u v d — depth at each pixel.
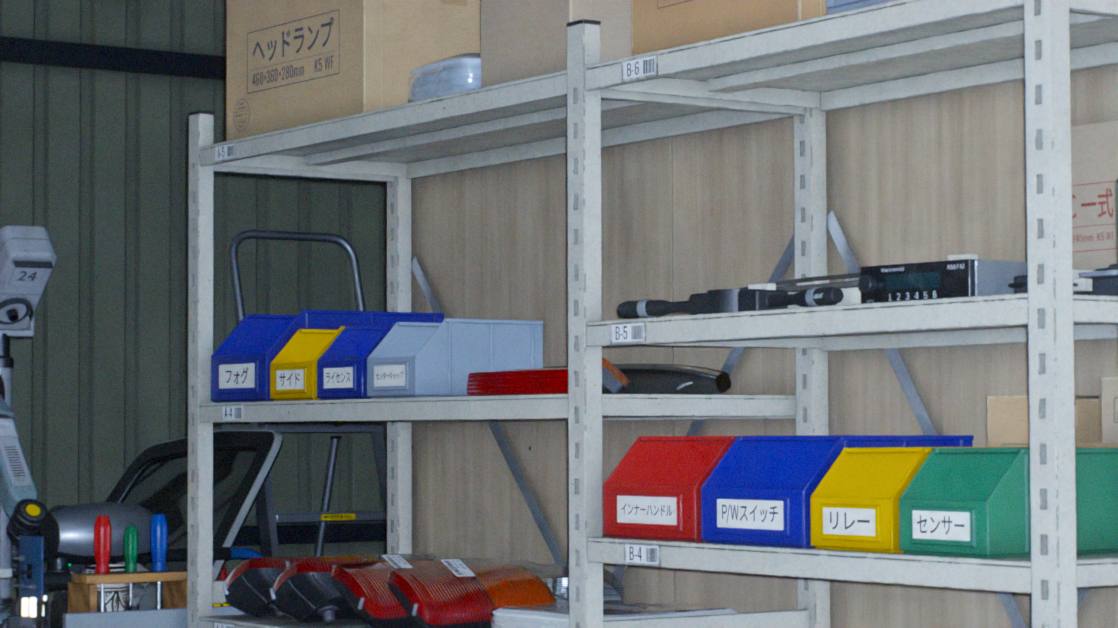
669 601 4.107
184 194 7.927
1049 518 2.781
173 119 7.933
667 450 3.568
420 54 4.224
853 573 3.050
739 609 3.957
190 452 4.528
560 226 4.390
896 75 3.609
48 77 7.685
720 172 4.022
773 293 3.311
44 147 7.681
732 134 3.999
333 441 7.457
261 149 4.334
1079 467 2.969
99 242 7.755
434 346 3.945
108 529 4.567
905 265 3.070
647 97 3.618
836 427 3.777
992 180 3.517
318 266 8.188
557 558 4.352
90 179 7.763
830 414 3.789
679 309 3.443
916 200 3.644
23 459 5.224
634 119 4.108
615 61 3.481
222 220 8.016
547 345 4.414
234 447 6.833
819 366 3.765
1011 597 3.450
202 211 4.528
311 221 8.183
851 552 3.054
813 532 3.133
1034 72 2.816
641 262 4.192
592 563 3.516
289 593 4.282
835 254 3.788
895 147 3.683
